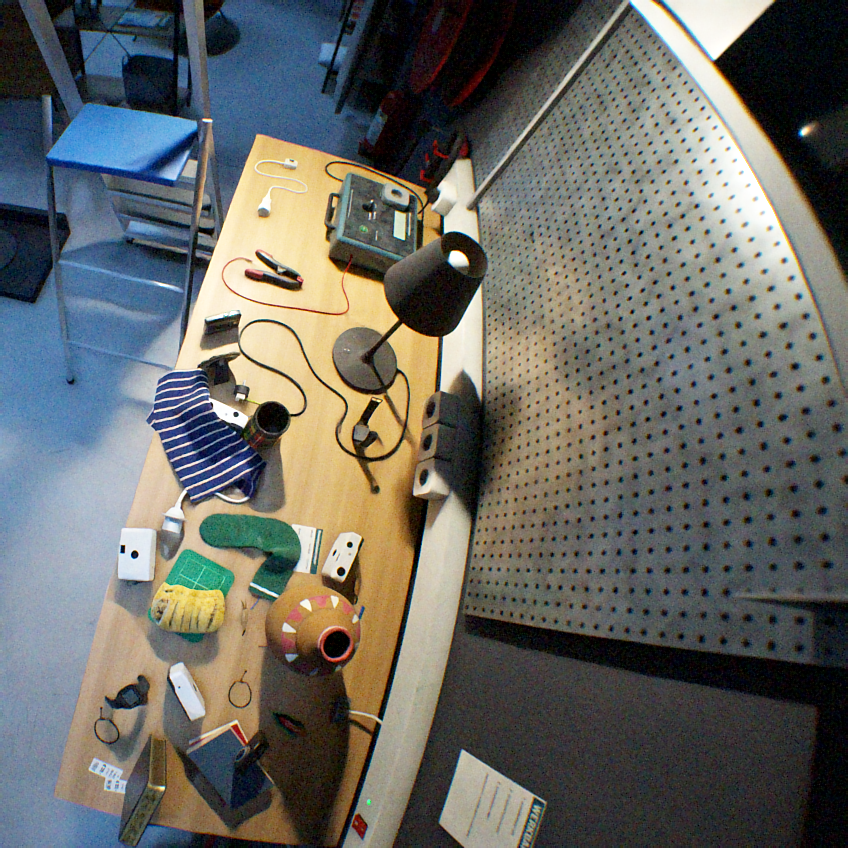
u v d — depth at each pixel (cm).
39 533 173.4
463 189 108.9
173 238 194.4
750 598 16.5
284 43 293.9
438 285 67.2
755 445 27.0
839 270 11.0
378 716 87.8
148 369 198.4
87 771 75.9
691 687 27.6
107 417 190.3
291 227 119.3
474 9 86.0
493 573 66.3
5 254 200.4
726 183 31.3
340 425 103.6
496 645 61.5
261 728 82.4
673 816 22.6
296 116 262.0
